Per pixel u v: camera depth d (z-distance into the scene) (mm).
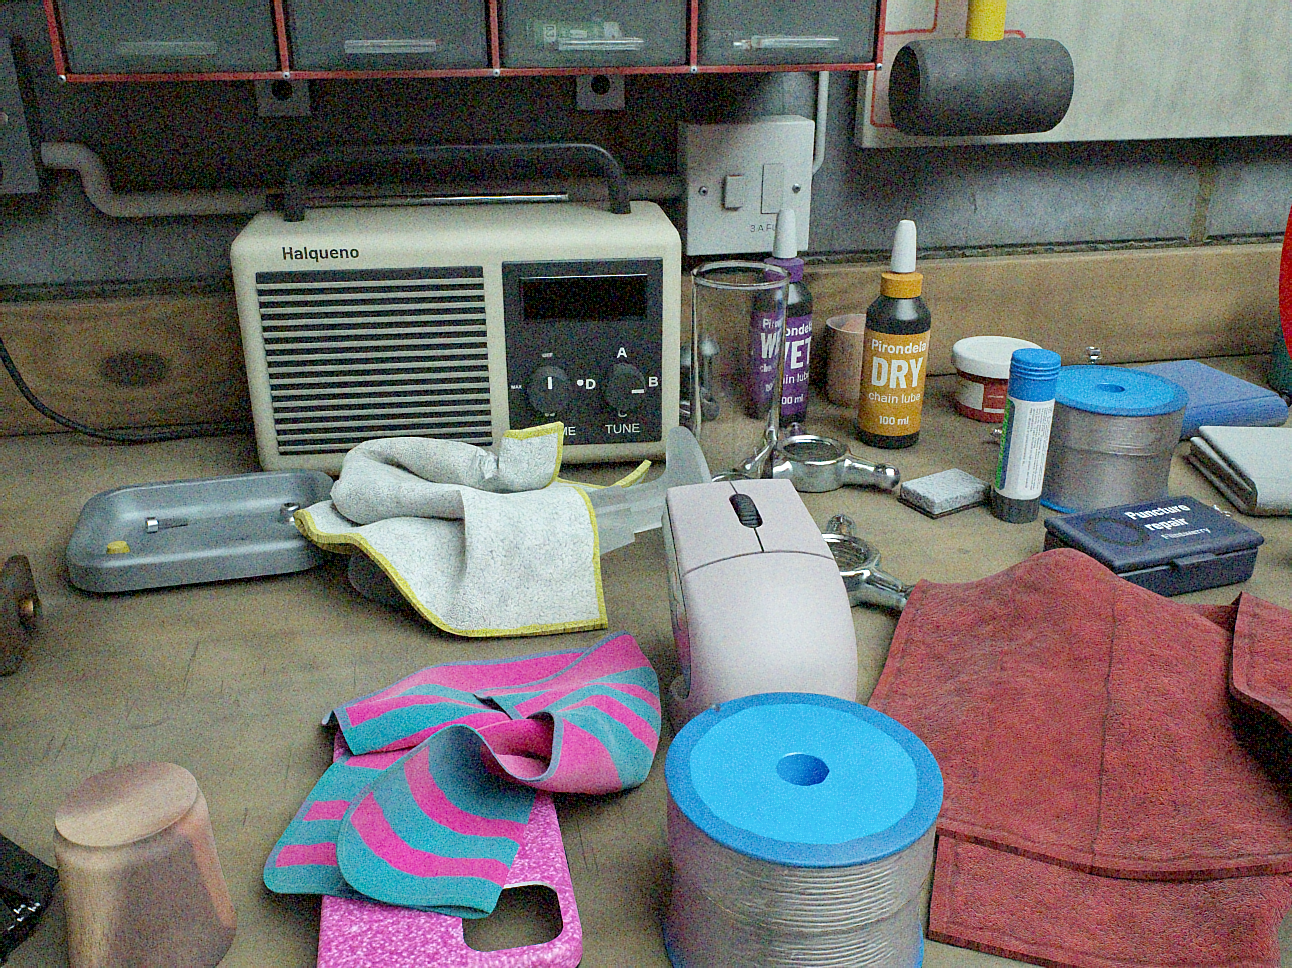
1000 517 673
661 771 466
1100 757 441
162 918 358
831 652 443
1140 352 928
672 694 490
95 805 361
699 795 352
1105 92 820
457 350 685
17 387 772
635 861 420
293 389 683
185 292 791
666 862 419
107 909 351
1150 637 480
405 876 377
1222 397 795
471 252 666
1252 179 913
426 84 769
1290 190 924
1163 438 657
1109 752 441
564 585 568
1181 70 825
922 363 750
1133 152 885
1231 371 914
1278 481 672
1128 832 417
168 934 360
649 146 813
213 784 458
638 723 454
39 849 425
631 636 535
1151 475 668
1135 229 911
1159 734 442
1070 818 427
